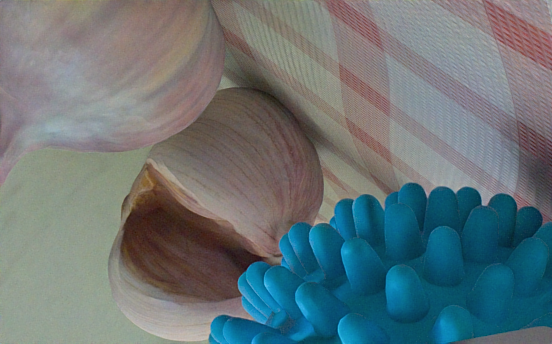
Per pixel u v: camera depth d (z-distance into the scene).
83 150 0.219
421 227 0.172
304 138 0.268
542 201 0.188
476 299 0.150
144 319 0.260
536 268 0.154
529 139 0.169
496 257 0.161
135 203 0.276
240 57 0.267
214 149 0.253
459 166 0.208
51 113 0.209
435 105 0.189
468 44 0.155
